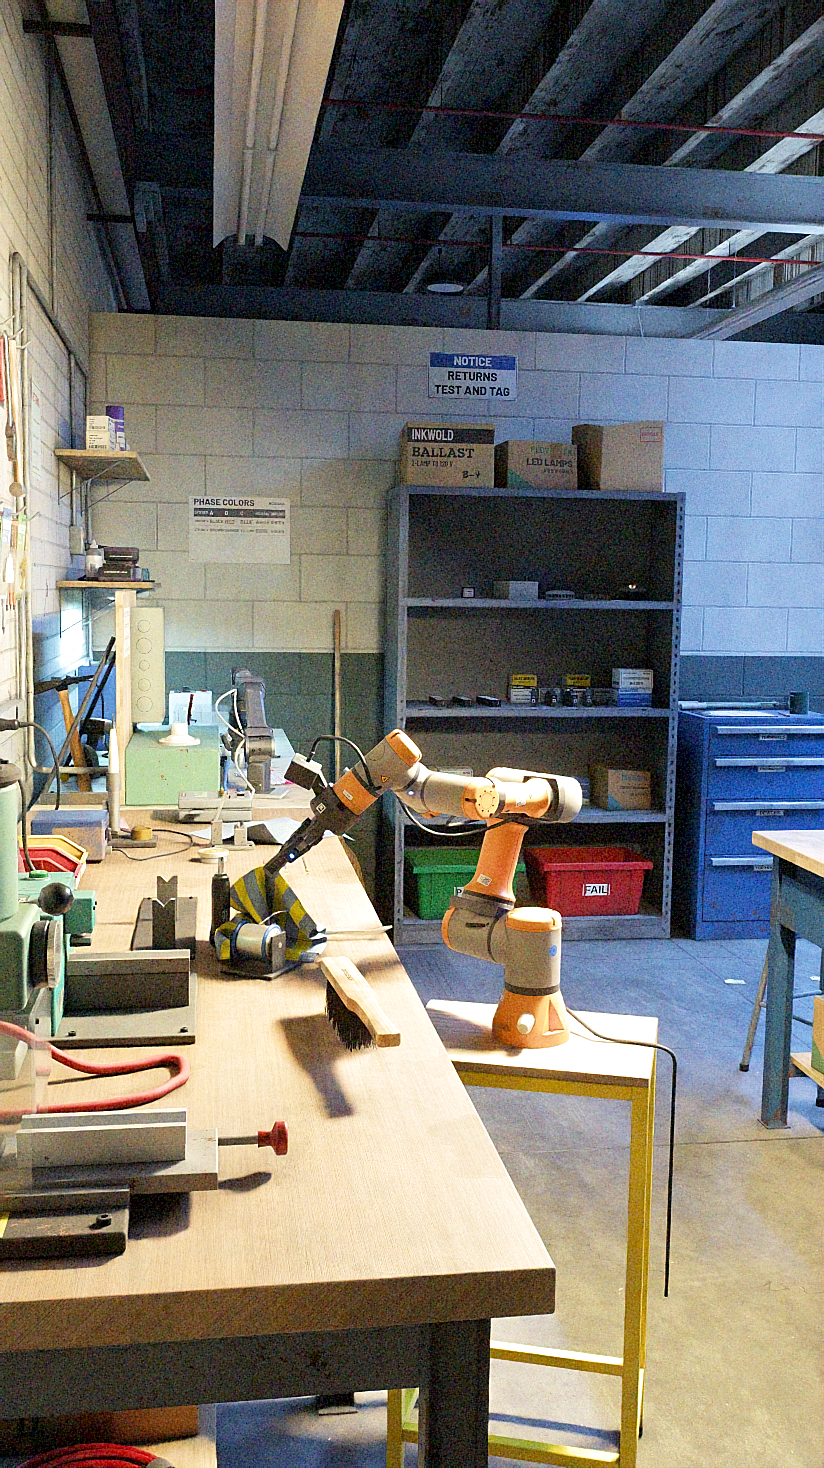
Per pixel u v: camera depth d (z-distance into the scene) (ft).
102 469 15.733
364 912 7.912
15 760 11.236
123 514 18.457
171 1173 4.065
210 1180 4.079
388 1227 4.018
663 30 25.027
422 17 25.206
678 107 29.678
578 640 19.615
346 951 7.058
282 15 11.145
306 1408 7.954
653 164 31.689
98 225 19.747
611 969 17.293
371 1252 3.866
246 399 18.540
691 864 18.947
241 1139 4.376
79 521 16.790
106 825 9.330
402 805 7.209
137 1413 6.574
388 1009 6.097
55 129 14.241
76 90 13.477
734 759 18.487
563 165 31.071
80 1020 5.757
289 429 18.674
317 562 18.936
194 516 18.605
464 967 17.281
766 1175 11.238
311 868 9.126
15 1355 4.069
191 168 29.897
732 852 18.730
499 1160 4.504
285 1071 5.298
